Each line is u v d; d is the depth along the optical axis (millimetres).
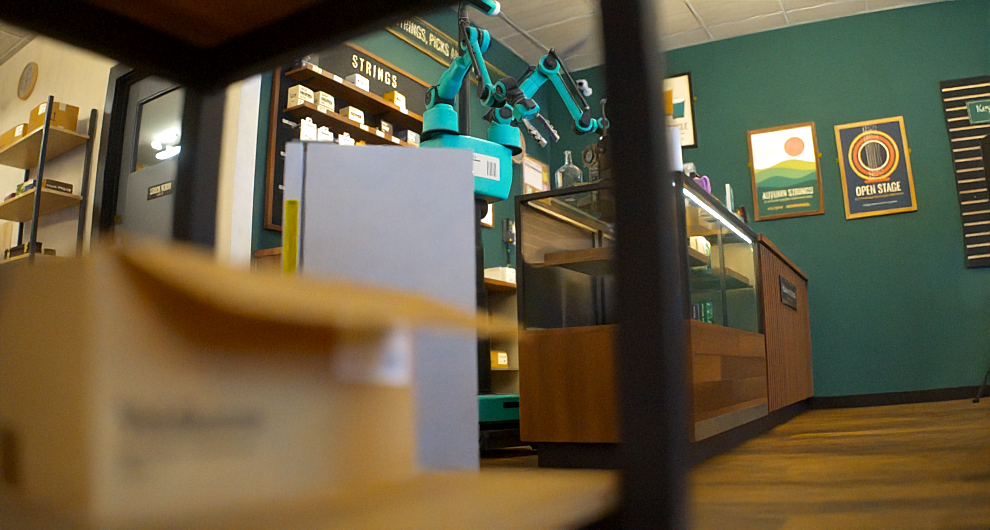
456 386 1683
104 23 822
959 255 4469
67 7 773
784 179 5179
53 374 414
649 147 609
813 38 5187
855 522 1222
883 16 4917
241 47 931
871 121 4879
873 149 4862
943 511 1194
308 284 501
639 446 578
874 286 4757
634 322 596
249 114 3364
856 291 4819
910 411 3826
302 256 1671
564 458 2392
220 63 950
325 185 1695
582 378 2368
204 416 461
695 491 1764
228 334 490
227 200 3256
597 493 561
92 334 396
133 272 425
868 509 1322
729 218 2983
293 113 3550
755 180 5282
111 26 831
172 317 449
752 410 2933
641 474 574
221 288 356
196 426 455
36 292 438
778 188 5194
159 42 899
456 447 1659
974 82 4503
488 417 2760
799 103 5194
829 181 5014
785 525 1273
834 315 4877
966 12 4580
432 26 4798
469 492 561
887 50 4882
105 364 399
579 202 2818
